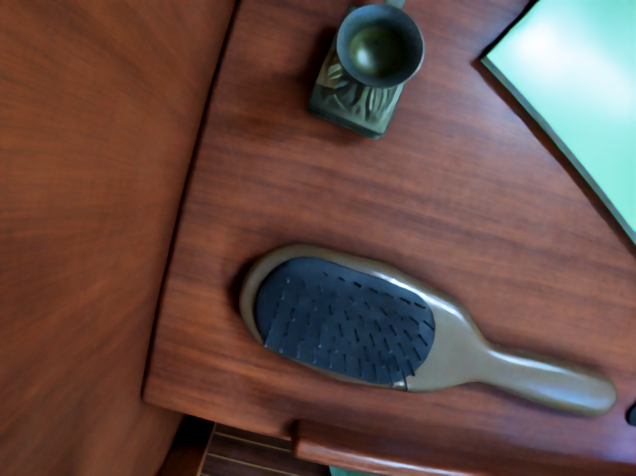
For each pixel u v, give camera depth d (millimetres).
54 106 101
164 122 188
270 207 254
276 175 252
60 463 156
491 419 272
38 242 111
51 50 92
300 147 250
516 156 253
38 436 133
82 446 179
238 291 259
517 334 266
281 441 1121
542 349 267
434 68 246
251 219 255
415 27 185
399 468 247
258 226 255
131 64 137
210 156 250
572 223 258
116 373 210
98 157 134
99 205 145
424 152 252
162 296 260
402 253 258
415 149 252
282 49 244
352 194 254
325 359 245
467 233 258
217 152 250
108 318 182
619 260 262
